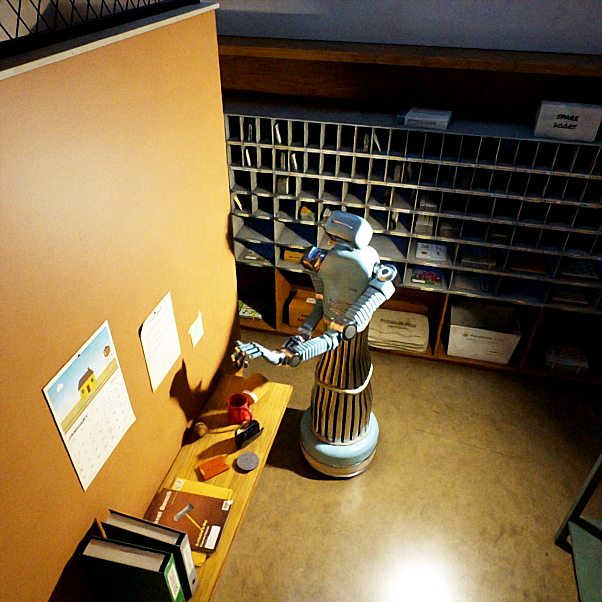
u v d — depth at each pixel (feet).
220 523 6.026
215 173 6.619
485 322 12.876
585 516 9.449
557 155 10.025
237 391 7.779
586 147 9.750
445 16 9.186
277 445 10.692
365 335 8.623
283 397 7.686
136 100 4.642
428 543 9.019
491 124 9.830
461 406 11.587
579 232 9.898
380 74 10.327
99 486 5.068
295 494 9.777
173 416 6.538
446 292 11.388
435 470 10.225
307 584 8.448
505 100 10.044
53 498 4.375
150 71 4.788
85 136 4.042
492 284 11.569
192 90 5.653
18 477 3.910
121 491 5.520
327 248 11.547
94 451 4.863
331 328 7.466
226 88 11.255
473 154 10.041
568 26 8.829
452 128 9.623
